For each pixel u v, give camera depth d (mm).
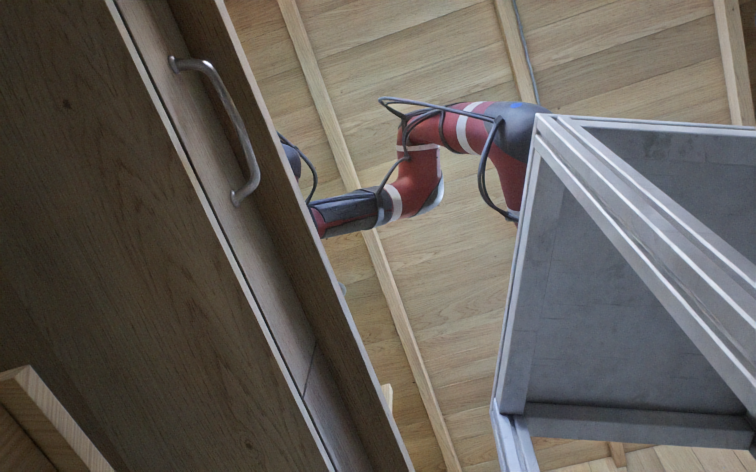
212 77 644
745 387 293
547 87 2068
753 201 784
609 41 2009
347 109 2128
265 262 742
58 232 636
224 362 693
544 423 885
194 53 705
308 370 791
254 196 771
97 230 634
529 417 882
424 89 2092
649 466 2436
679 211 438
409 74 2078
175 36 675
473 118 1144
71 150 601
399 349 2430
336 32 2045
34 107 585
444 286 2330
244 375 699
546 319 861
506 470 797
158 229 631
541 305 809
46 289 663
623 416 895
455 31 2024
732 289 323
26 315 677
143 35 596
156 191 615
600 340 871
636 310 851
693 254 365
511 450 812
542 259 783
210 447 742
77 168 608
